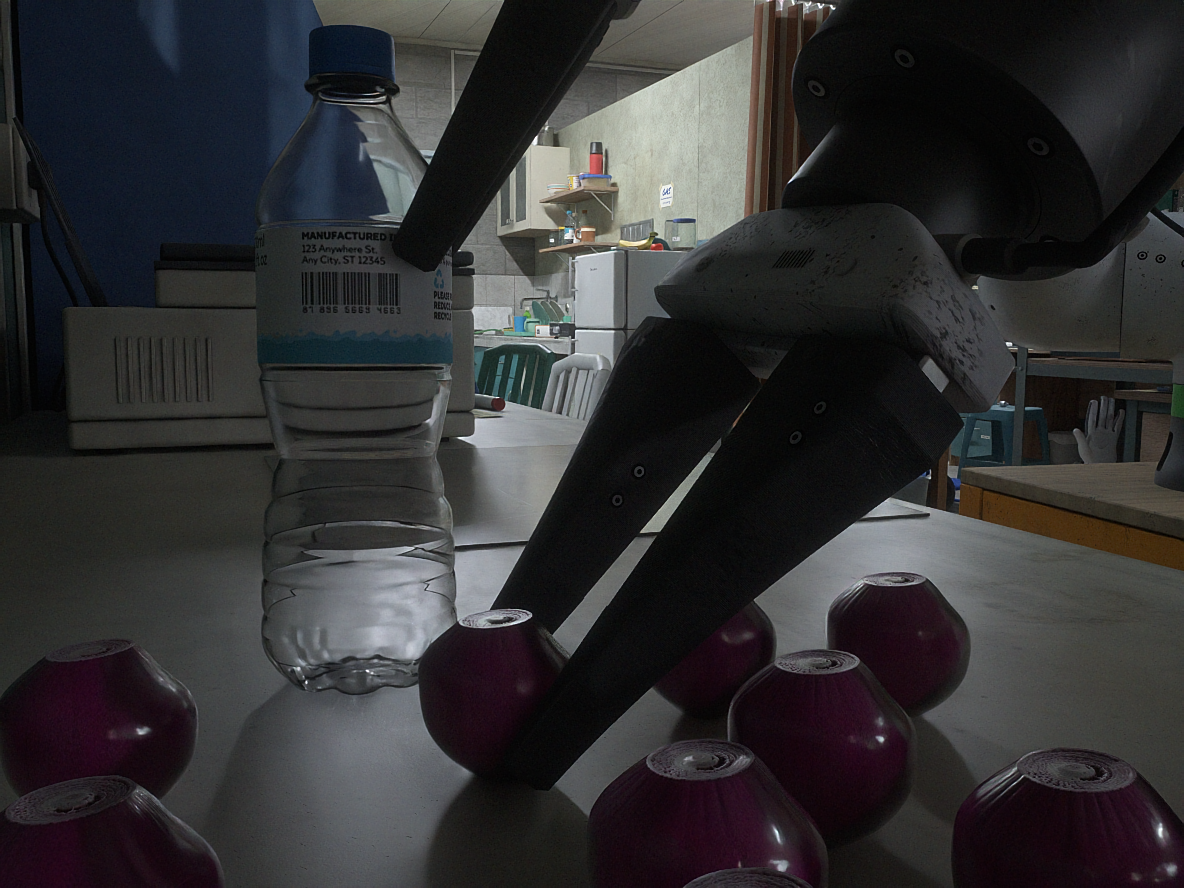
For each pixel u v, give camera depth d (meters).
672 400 0.314
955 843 0.189
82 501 0.698
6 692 0.242
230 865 0.234
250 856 0.238
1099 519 0.948
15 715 0.234
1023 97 0.265
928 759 0.294
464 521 0.625
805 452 0.245
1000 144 0.283
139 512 0.659
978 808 0.187
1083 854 0.171
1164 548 0.874
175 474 0.821
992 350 0.254
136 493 0.731
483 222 7.378
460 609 0.443
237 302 0.949
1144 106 0.277
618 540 0.314
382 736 0.308
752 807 0.179
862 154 0.287
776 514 0.251
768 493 0.248
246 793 0.270
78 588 0.473
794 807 0.187
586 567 0.311
